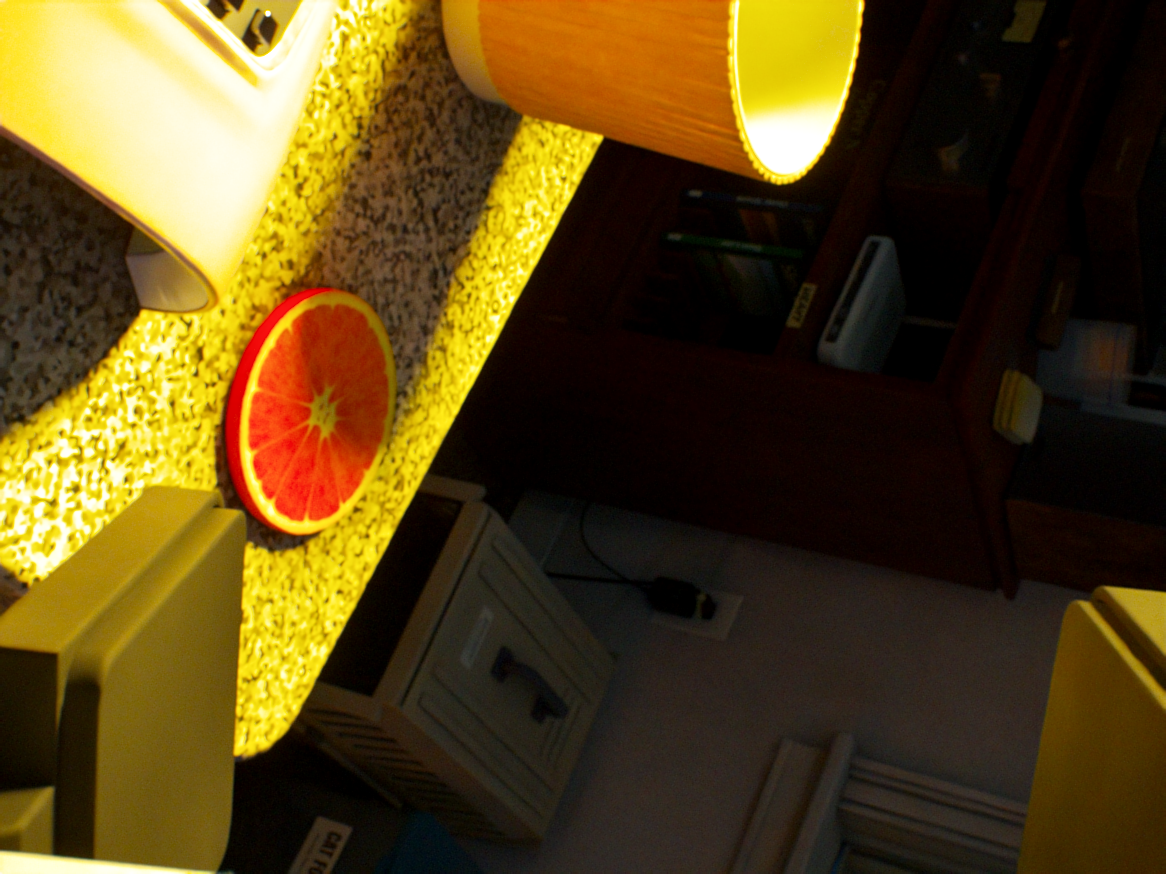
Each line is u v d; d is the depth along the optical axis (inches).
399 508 22.54
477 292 23.21
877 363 77.92
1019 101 77.37
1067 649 5.07
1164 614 4.82
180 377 18.32
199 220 15.00
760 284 78.75
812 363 71.27
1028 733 80.51
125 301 17.37
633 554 93.22
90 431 17.28
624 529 94.33
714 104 19.27
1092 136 76.95
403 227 21.41
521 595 76.59
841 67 22.01
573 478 89.84
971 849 78.13
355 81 19.99
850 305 74.62
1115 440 74.28
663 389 77.25
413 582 88.01
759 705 85.78
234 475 19.29
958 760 80.87
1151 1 77.75
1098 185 72.85
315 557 21.10
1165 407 76.13
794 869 78.54
